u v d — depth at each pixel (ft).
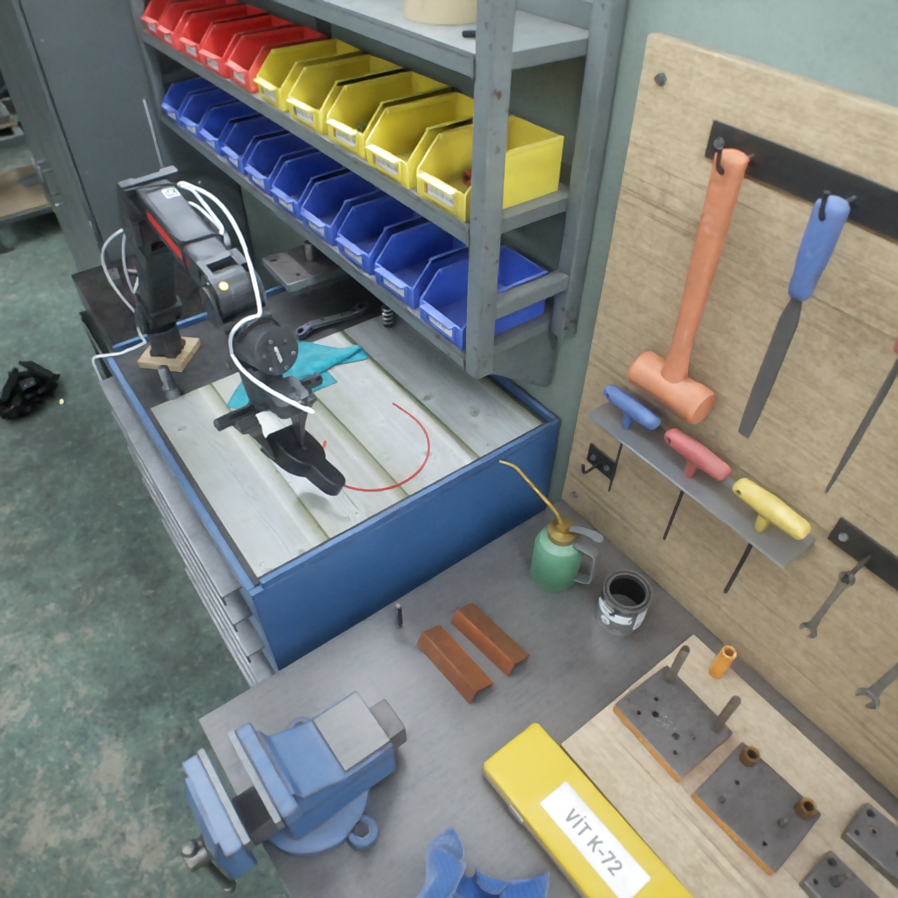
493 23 2.158
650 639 3.503
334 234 3.946
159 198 3.035
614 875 2.626
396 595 3.976
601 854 2.681
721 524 3.134
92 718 5.981
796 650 3.069
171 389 4.067
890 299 2.077
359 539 3.410
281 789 2.461
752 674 3.362
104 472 8.120
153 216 3.015
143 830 5.331
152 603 6.846
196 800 2.428
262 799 2.428
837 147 2.009
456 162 3.034
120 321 5.371
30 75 5.403
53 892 4.982
